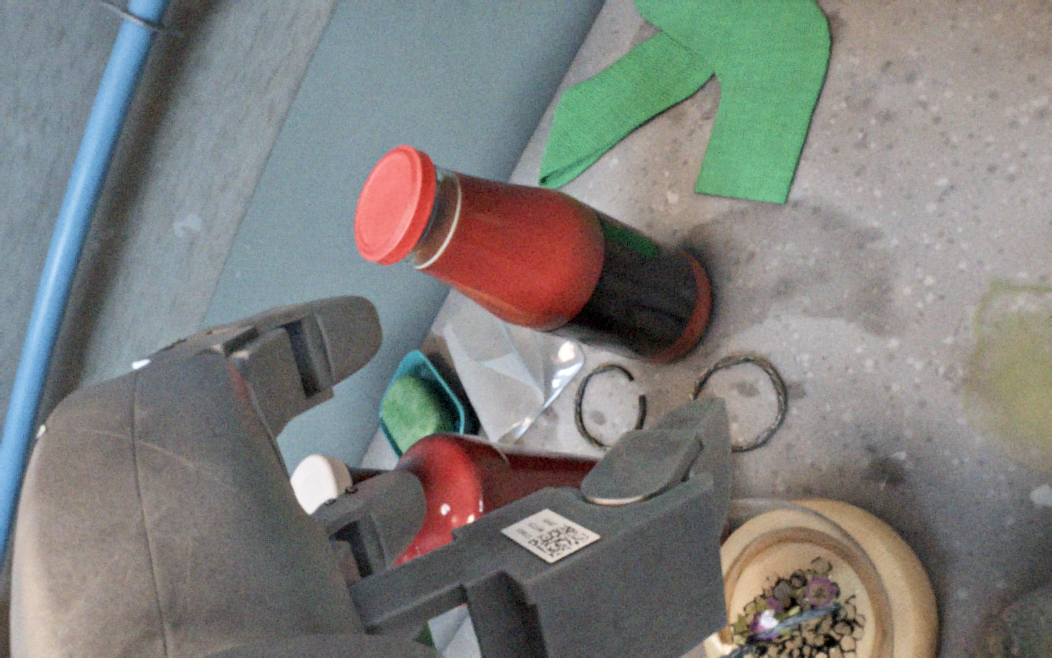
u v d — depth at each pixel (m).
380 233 0.316
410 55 0.527
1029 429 0.291
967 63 0.339
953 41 0.347
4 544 0.531
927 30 0.359
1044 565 0.276
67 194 0.429
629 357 0.434
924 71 0.357
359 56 0.508
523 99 0.596
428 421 0.580
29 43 0.397
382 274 0.622
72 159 0.446
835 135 0.393
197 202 0.508
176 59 0.448
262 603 0.067
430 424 0.578
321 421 0.675
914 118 0.358
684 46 0.486
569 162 0.546
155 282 0.524
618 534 0.094
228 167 0.507
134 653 0.060
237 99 0.483
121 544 0.071
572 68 0.588
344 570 0.168
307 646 0.055
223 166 0.504
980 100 0.332
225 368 0.112
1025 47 0.318
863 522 0.314
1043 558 0.277
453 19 0.527
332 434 0.690
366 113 0.535
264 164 0.519
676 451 0.116
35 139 0.428
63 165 0.445
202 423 0.090
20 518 0.075
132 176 0.474
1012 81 0.321
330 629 0.068
